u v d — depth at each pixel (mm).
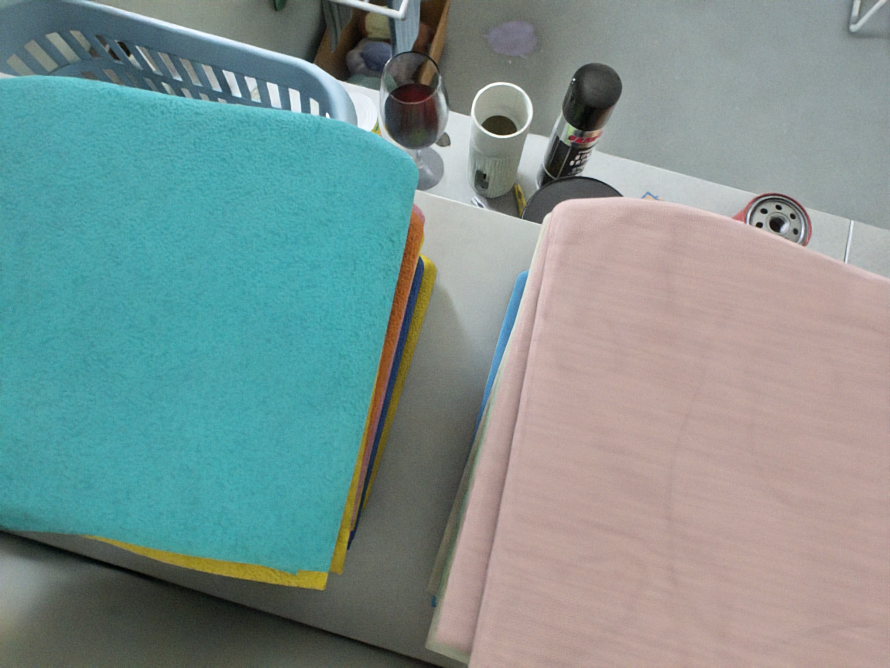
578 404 183
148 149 194
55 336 181
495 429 187
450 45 1955
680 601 173
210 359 181
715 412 182
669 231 194
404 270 221
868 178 1883
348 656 257
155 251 187
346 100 665
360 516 274
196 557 185
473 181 851
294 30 1597
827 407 183
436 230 312
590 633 172
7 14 684
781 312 188
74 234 187
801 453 180
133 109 197
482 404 272
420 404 294
